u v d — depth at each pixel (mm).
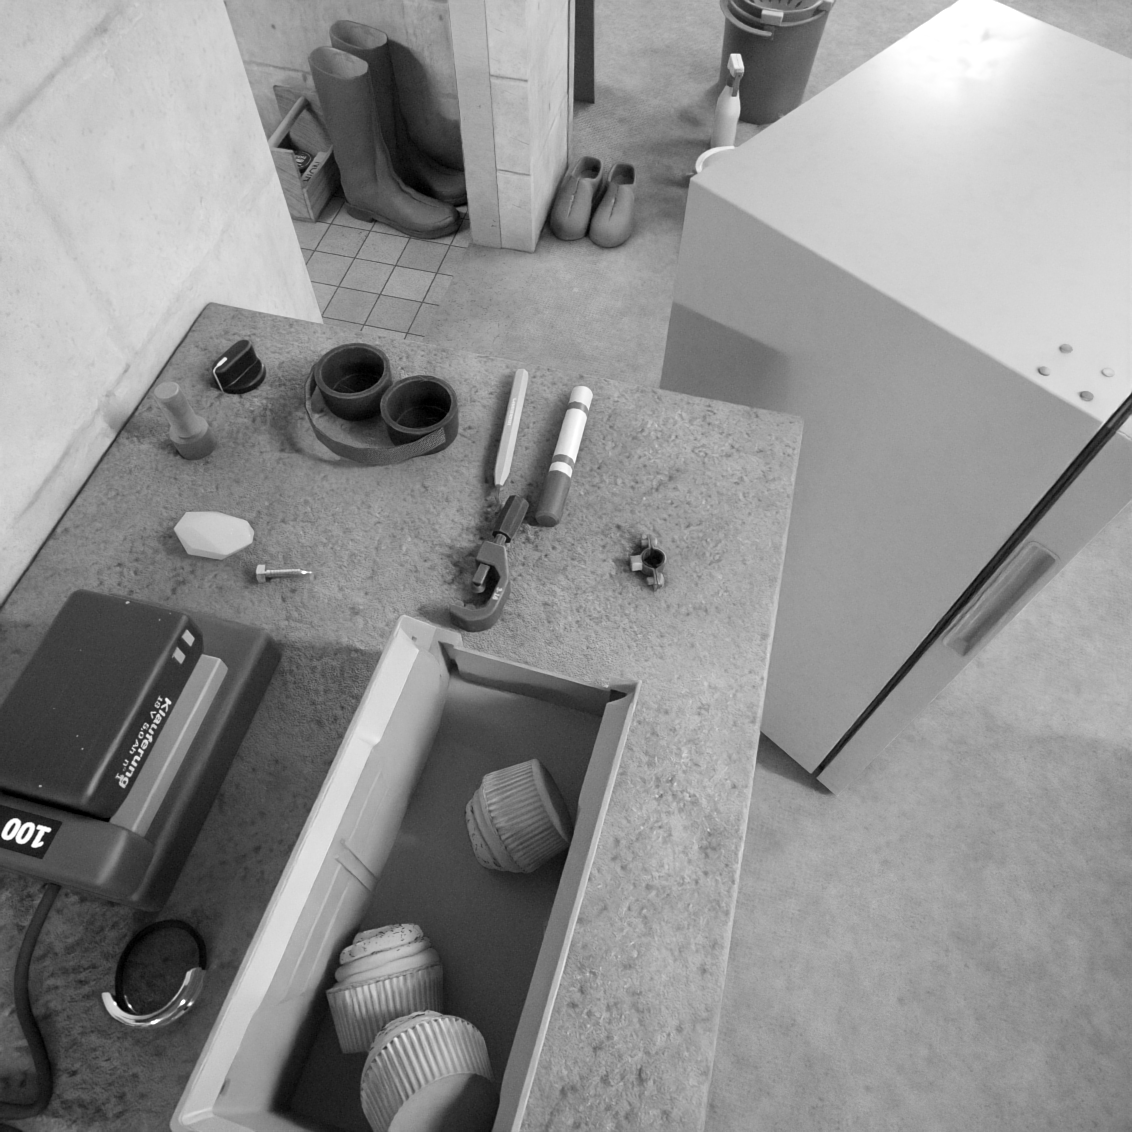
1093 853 1299
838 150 787
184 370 737
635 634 611
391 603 622
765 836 1306
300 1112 454
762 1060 1152
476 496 672
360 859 465
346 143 1870
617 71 2391
